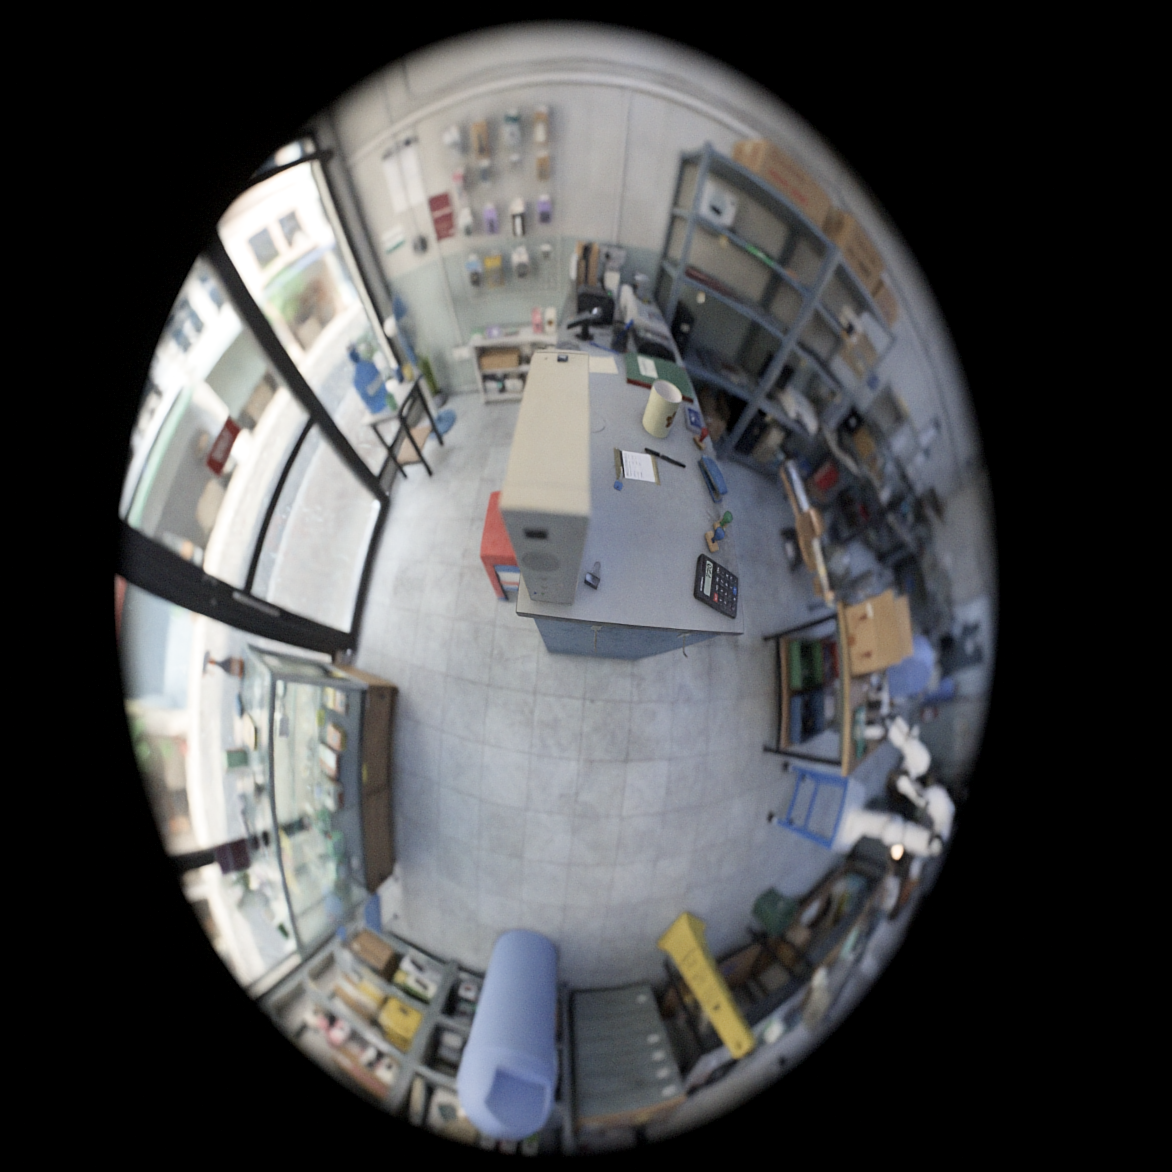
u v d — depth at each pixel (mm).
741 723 1212
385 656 1350
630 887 968
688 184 386
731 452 1657
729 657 1333
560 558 321
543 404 270
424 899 898
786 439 1570
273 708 392
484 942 829
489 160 391
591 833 1089
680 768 1171
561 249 930
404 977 457
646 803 1126
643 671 1333
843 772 450
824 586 1167
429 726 1246
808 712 997
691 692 1289
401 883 914
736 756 1156
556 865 1032
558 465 242
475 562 1514
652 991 626
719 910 818
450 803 1125
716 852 979
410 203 484
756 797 1053
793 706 994
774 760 1109
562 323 855
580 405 269
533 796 1155
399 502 1665
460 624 1411
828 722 948
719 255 680
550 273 1083
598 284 1066
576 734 1250
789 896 689
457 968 717
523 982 527
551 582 405
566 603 514
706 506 581
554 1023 352
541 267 1046
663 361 748
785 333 728
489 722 1265
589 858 1043
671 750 1204
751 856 919
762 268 588
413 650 1365
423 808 1102
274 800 298
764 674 1286
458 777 1172
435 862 999
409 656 1355
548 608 512
